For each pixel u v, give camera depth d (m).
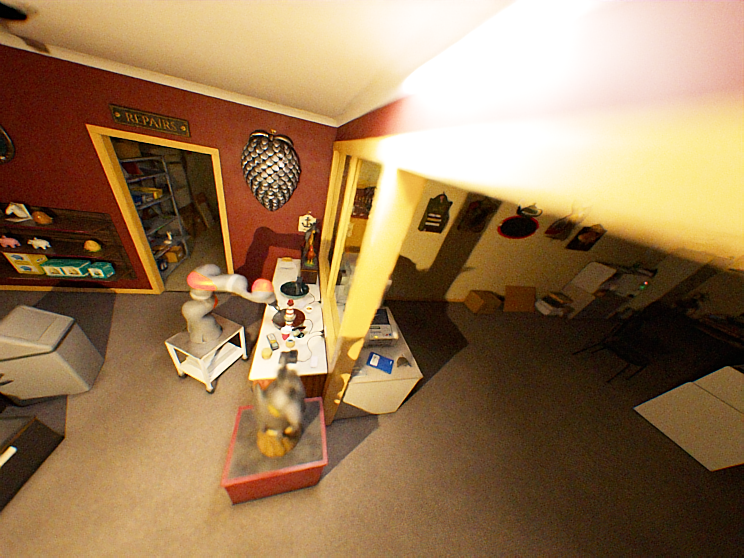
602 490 1.897
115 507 1.320
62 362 1.578
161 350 2.244
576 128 0.234
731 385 2.166
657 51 0.193
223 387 2.043
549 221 3.490
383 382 1.705
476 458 1.928
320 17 0.502
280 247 2.872
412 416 2.144
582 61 0.247
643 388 3.127
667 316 5.699
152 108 1.859
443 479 1.750
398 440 1.934
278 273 2.594
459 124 0.438
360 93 1.026
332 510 1.482
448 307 4.030
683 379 3.489
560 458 2.064
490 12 0.350
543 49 0.289
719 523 1.849
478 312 3.997
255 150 2.048
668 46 0.188
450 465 1.843
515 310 4.367
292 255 2.979
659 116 0.189
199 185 4.803
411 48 0.537
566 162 0.240
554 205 3.313
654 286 4.849
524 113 0.308
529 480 1.858
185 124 1.944
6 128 1.770
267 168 2.124
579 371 3.183
